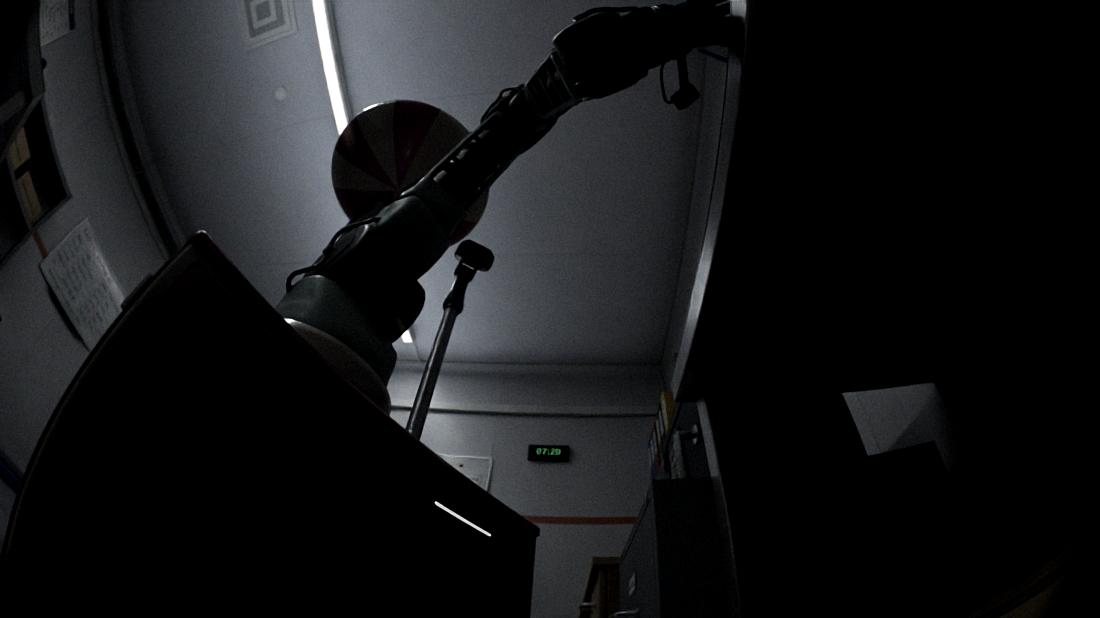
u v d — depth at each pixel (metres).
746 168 0.387
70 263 1.669
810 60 0.298
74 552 0.078
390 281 0.486
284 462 0.239
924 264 0.427
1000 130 0.262
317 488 0.256
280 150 2.546
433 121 1.188
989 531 0.340
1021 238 0.345
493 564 0.398
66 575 0.065
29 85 0.211
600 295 3.270
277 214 2.916
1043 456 0.252
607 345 3.631
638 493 2.807
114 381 0.143
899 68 0.273
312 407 0.278
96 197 1.883
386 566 0.279
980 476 0.378
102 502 0.110
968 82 0.245
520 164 2.601
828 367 0.577
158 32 1.731
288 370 0.270
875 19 0.247
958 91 0.259
